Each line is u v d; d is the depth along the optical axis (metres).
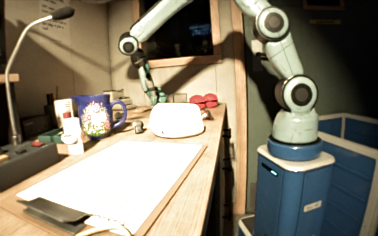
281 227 0.643
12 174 0.286
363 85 1.036
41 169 0.349
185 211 0.230
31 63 0.754
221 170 0.899
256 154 1.256
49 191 0.269
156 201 0.246
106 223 0.204
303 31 1.072
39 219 0.201
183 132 0.519
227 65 1.205
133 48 0.756
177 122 0.519
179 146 0.456
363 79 1.030
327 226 0.683
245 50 1.191
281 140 0.669
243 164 1.273
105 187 0.285
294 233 0.626
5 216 0.206
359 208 0.545
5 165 0.275
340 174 0.632
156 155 0.409
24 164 0.312
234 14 1.132
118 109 1.164
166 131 0.528
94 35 1.189
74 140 0.431
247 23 1.136
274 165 0.676
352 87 1.055
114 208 0.233
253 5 0.630
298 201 0.604
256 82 1.185
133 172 0.334
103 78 1.297
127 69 1.345
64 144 0.532
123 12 1.284
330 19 1.020
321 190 0.613
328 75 1.080
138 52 0.783
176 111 0.540
